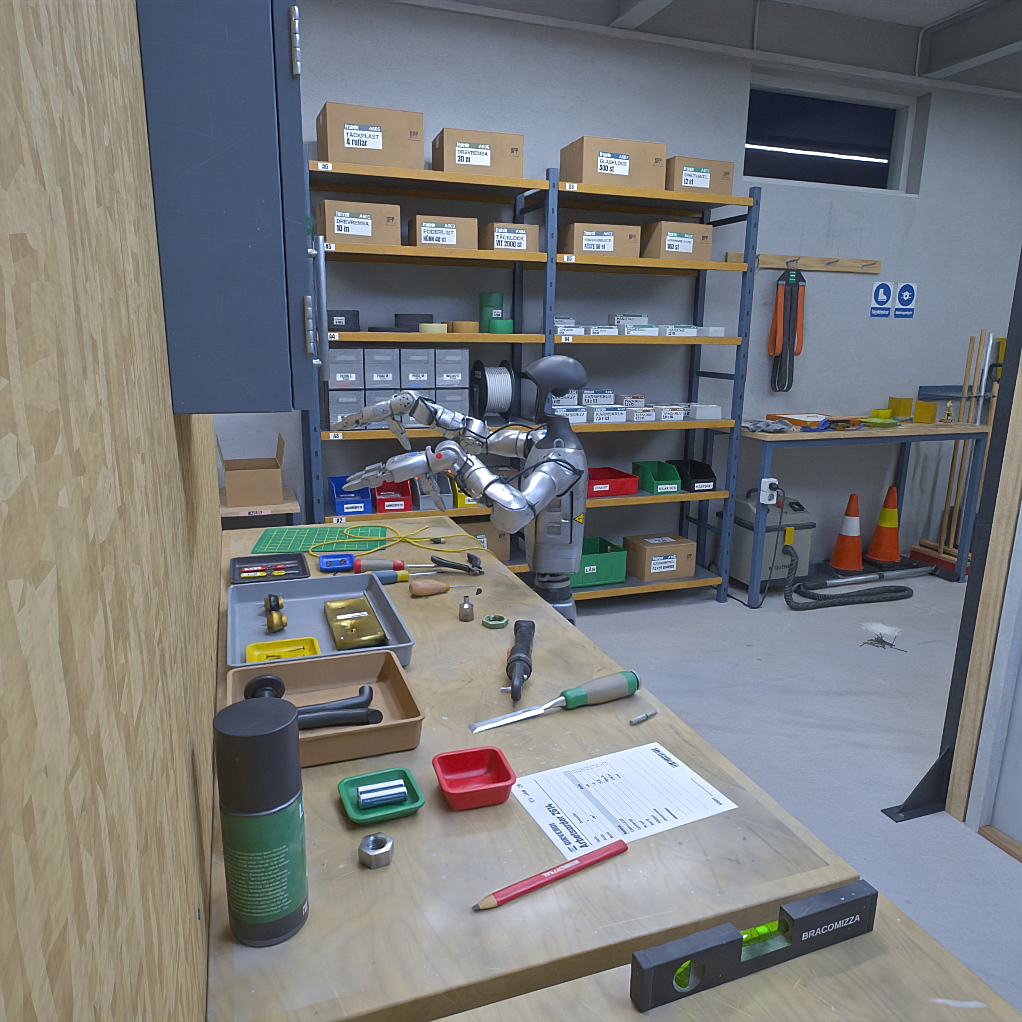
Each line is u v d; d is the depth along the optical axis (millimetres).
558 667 1167
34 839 179
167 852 419
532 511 1474
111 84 414
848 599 4033
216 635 1205
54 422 229
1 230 188
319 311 926
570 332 3497
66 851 207
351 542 1822
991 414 4595
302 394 698
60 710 212
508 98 3535
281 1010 574
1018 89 4488
